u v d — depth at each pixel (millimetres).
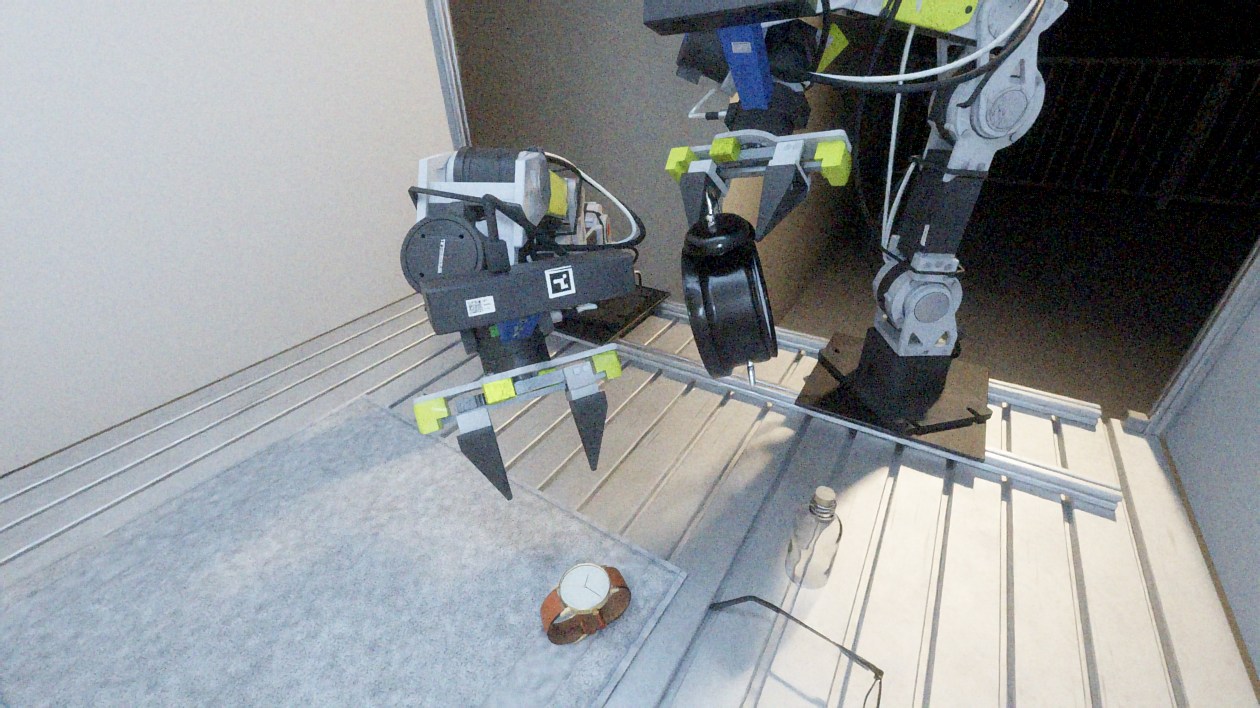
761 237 426
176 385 694
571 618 421
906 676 389
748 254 394
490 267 295
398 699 374
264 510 526
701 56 452
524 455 609
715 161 469
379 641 410
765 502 550
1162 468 571
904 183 563
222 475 568
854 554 480
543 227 592
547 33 1497
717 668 395
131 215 612
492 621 424
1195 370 570
